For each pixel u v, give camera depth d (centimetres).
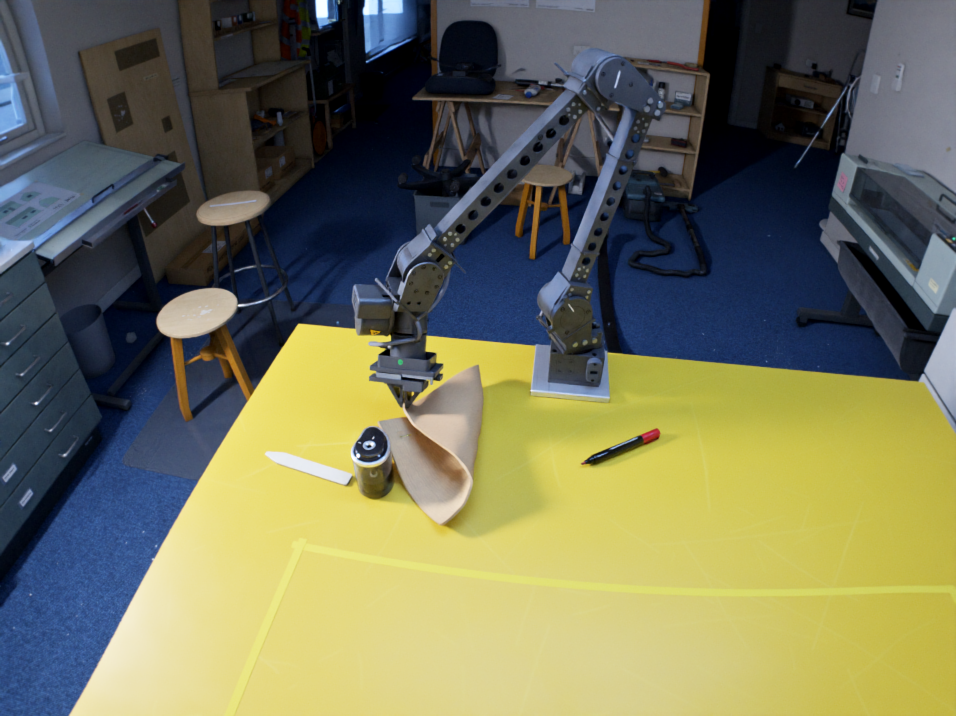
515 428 99.5
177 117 317.9
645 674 63.4
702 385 108.6
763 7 527.4
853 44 525.6
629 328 274.9
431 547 79.8
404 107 624.2
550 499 87.0
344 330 122.7
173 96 311.4
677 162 426.5
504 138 437.6
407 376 91.5
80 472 193.4
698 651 65.4
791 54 550.7
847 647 62.8
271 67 384.5
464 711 60.2
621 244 347.3
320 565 76.7
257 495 86.4
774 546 77.8
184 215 333.2
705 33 365.1
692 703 59.5
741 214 394.3
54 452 174.2
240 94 333.2
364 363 113.7
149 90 288.5
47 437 170.6
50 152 228.1
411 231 358.6
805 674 60.6
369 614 70.8
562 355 103.4
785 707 57.4
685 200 410.2
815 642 64.1
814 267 332.3
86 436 192.4
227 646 65.2
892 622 64.7
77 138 245.2
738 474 90.0
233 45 378.3
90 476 192.3
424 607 72.0
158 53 291.2
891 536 76.7
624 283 309.3
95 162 227.6
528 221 371.7
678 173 431.4
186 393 213.8
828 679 59.6
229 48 373.9
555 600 72.8
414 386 90.7
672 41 373.8
